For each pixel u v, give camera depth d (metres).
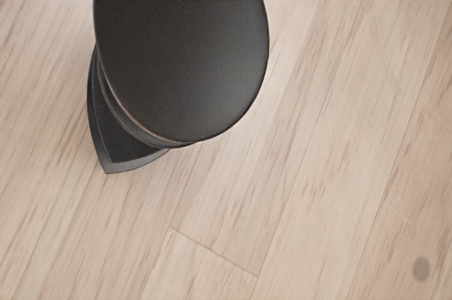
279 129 0.174
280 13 0.174
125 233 0.158
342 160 0.181
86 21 0.154
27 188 0.149
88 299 0.154
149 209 0.160
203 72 0.056
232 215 0.168
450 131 0.196
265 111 0.172
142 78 0.052
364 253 0.184
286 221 0.174
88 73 0.151
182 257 0.163
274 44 0.173
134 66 0.051
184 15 0.054
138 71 0.051
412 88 0.190
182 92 0.055
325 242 0.179
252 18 0.058
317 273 0.178
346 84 0.182
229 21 0.057
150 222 0.160
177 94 0.055
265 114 0.172
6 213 0.147
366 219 0.184
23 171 0.149
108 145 0.109
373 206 0.185
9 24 0.147
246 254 0.170
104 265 0.156
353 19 0.182
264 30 0.059
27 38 0.149
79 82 0.153
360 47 0.183
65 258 0.152
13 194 0.148
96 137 0.152
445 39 0.195
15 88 0.148
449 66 0.195
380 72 0.186
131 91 0.051
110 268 0.156
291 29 0.175
